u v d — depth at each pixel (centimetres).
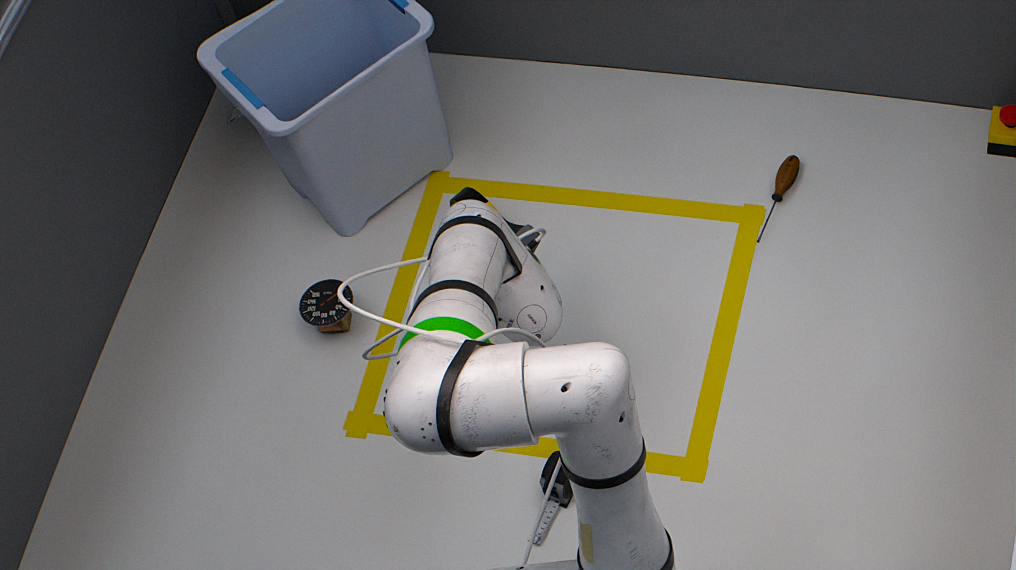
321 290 258.8
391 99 253.0
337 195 260.1
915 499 250.4
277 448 253.9
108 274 259.7
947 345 261.9
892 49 271.9
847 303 265.2
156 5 258.3
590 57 284.5
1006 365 260.5
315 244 270.4
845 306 264.9
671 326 263.2
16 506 242.0
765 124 280.8
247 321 264.0
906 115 281.7
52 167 236.6
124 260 264.3
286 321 263.9
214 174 277.2
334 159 253.0
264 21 250.2
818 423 255.9
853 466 252.7
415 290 211.2
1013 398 257.9
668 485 251.2
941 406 257.2
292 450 253.7
